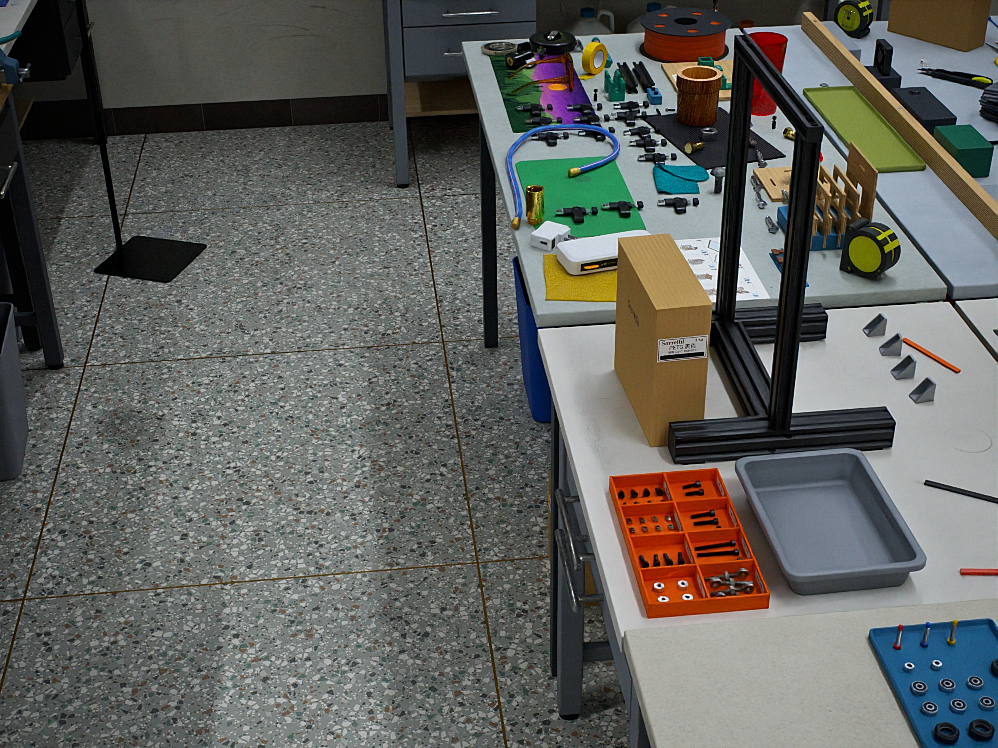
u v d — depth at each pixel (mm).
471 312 3811
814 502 1801
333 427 3348
